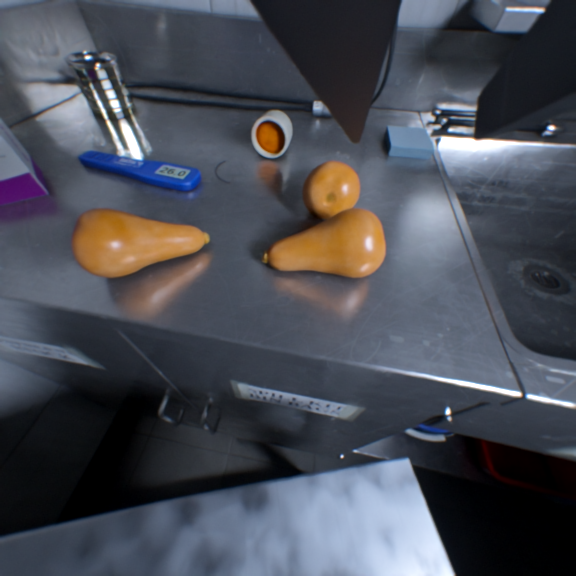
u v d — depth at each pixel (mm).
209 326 238
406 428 366
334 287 270
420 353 227
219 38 541
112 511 818
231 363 287
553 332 495
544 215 575
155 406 646
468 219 610
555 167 504
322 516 207
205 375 344
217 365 302
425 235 323
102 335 296
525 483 697
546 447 307
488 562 779
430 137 495
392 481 221
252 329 238
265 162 422
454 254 304
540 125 489
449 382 214
